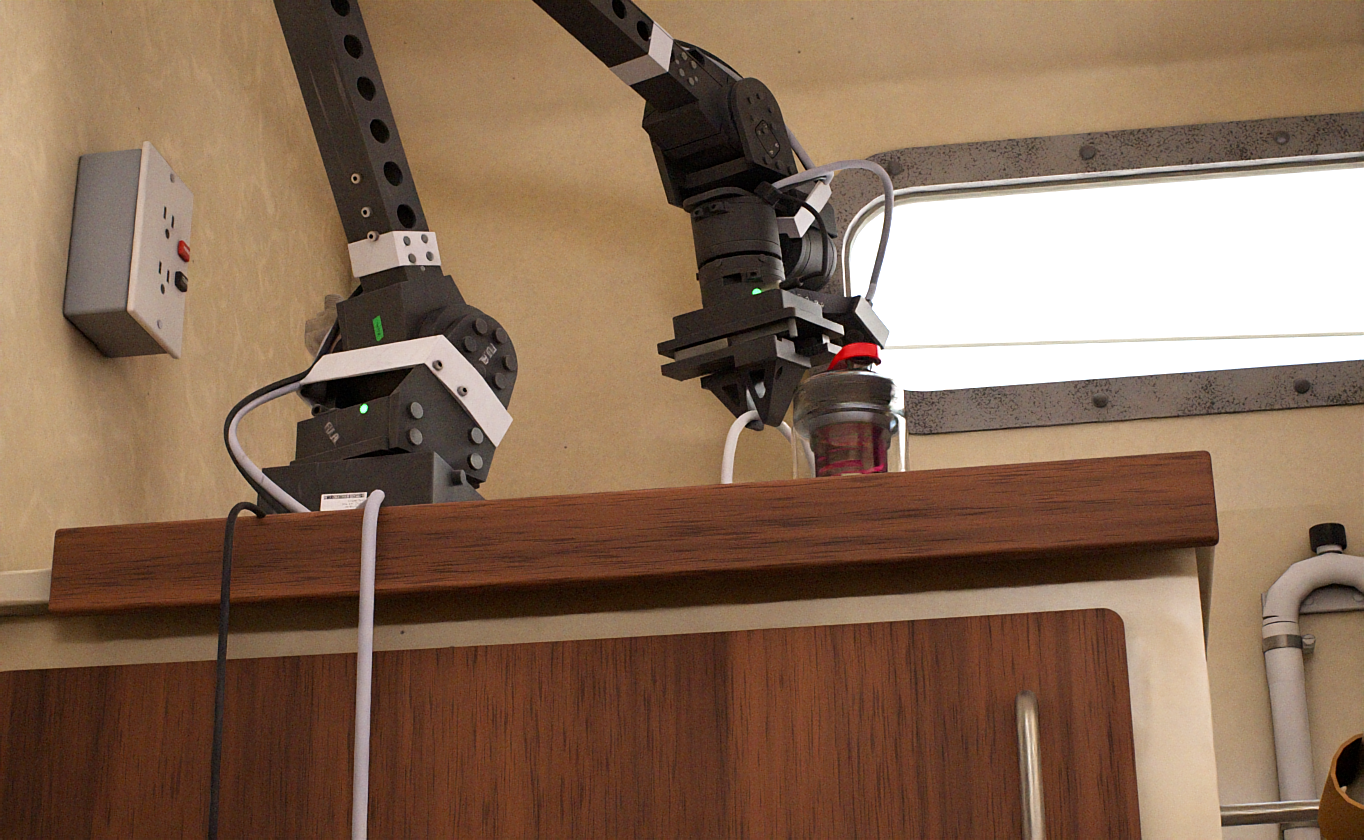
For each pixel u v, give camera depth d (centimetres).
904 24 190.9
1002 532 111.1
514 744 112.9
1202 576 117.6
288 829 113.1
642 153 194.8
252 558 117.0
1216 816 107.5
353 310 136.1
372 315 135.2
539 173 195.7
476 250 194.7
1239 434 180.0
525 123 197.2
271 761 114.6
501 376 135.1
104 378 143.7
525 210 195.0
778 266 165.8
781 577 115.5
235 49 172.0
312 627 118.5
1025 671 110.2
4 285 130.9
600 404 189.1
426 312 135.6
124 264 138.7
